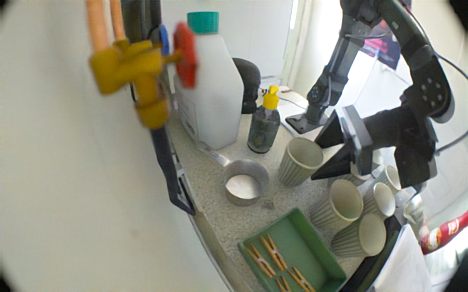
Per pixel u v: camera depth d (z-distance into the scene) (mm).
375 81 914
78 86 75
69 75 61
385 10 75
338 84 289
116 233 73
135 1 556
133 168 189
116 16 111
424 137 67
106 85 81
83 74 84
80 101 78
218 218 243
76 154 62
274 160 340
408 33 56
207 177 302
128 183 146
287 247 201
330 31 1098
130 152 202
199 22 200
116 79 84
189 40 84
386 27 529
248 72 363
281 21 540
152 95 111
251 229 230
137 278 61
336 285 115
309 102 383
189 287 137
